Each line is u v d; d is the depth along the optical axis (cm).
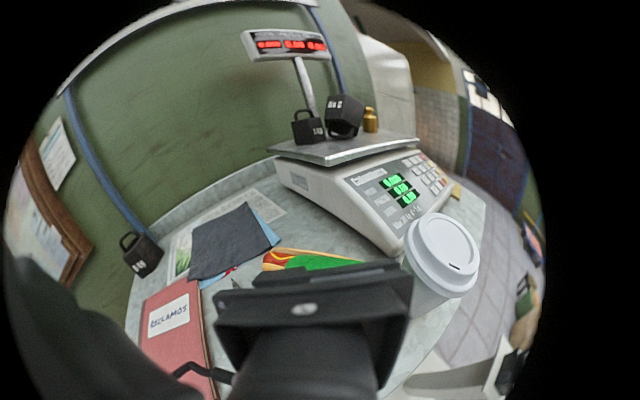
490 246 55.3
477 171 84.8
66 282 23.9
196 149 35.5
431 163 19.2
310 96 25.2
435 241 7.8
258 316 6.1
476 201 15.8
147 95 17.1
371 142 19.0
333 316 5.0
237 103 30.7
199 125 31.1
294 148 23.9
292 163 27.1
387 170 18.7
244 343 8.6
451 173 148.6
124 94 12.2
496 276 39.3
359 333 5.3
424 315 11.9
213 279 25.2
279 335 5.3
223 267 25.9
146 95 16.9
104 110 11.4
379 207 16.4
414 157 19.9
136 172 30.3
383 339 6.4
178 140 31.3
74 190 18.5
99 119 12.2
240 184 46.7
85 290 36.7
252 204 38.3
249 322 5.8
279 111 36.4
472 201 16.5
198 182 42.1
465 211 16.4
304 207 31.1
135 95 14.8
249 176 46.2
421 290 8.9
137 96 15.5
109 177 25.7
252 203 38.7
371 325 6.4
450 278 6.0
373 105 41.0
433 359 47.9
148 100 18.4
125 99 13.7
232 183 45.4
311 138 22.7
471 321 43.6
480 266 57.3
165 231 44.5
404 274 5.4
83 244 26.7
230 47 15.3
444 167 163.7
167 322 20.2
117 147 22.1
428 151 180.6
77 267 26.0
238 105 31.2
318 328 5.1
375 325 6.3
